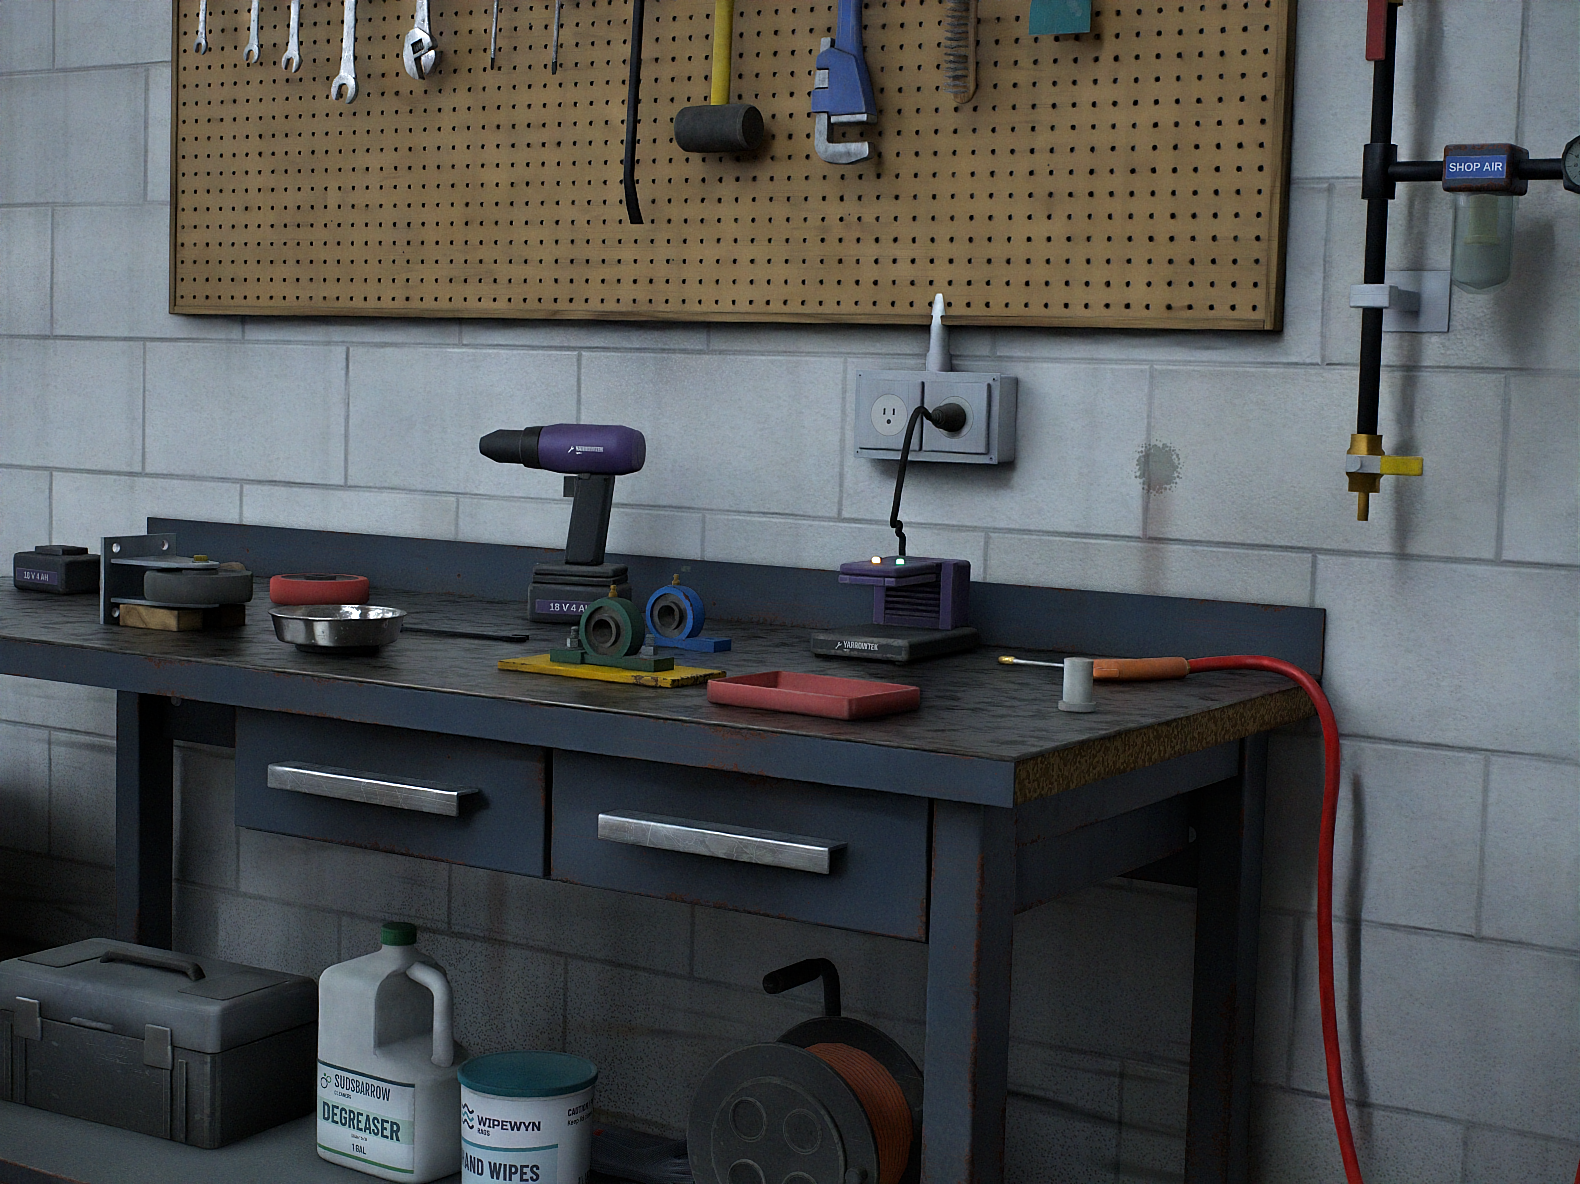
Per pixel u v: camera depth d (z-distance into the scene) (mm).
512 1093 2676
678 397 3094
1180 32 2707
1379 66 2457
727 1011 3106
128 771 3511
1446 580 2581
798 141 2947
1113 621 2781
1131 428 2765
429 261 3265
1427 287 2571
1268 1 2624
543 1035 3269
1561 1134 2548
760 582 3034
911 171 2867
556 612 2963
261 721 2534
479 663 2541
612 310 3108
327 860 3460
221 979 3069
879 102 2884
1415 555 2598
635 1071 3190
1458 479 2569
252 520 3501
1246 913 2633
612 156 3095
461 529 3295
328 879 3461
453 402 3291
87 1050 3037
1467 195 2440
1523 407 2528
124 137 3598
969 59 2773
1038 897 2314
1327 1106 2684
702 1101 2590
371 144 3308
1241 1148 2672
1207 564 2725
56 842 3762
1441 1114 2616
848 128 2909
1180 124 2684
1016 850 2266
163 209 3563
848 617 2969
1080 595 2802
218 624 2806
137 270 3598
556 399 3198
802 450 3000
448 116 3234
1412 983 2625
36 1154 2918
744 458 3046
